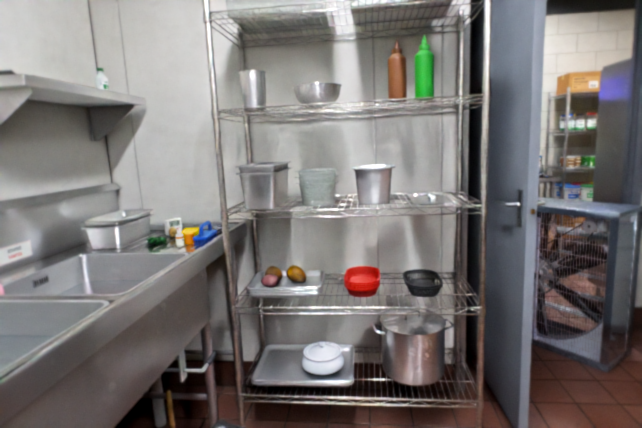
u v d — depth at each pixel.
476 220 2.246
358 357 2.018
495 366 2.026
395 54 1.563
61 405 0.864
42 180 1.674
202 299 1.600
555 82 4.461
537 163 1.577
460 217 1.933
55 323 1.145
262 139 2.002
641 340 2.546
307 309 2.129
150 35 1.975
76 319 1.136
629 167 2.563
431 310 2.057
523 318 1.684
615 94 2.779
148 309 1.152
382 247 2.030
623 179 2.607
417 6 1.550
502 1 1.780
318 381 1.761
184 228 2.089
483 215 1.515
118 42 1.999
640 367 2.258
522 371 1.724
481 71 2.081
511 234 1.770
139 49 1.993
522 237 1.659
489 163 2.011
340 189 2.002
